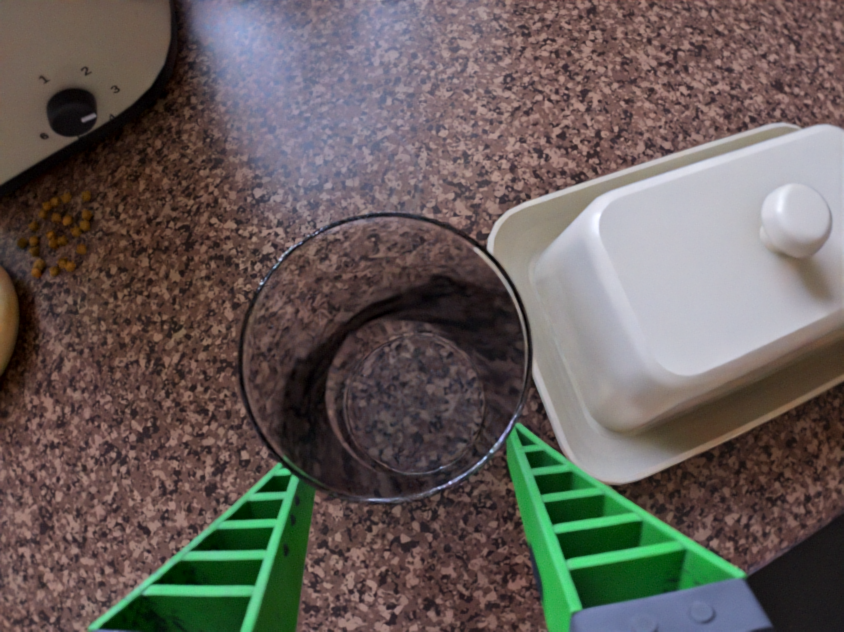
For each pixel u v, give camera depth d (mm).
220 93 269
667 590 104
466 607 202
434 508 212
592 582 102
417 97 258
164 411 230
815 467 202
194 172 258
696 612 83
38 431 232
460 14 269
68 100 218
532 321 218
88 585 213
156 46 248
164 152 263
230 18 282
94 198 260
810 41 253
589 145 245
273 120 261
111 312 244
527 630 198
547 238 229
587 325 188
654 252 167
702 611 83
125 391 234
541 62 258
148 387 233
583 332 193
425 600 204
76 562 216
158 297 243
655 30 259
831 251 162
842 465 201
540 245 229
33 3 178
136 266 248
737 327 159
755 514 200
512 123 251
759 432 208
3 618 211
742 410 200
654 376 160
